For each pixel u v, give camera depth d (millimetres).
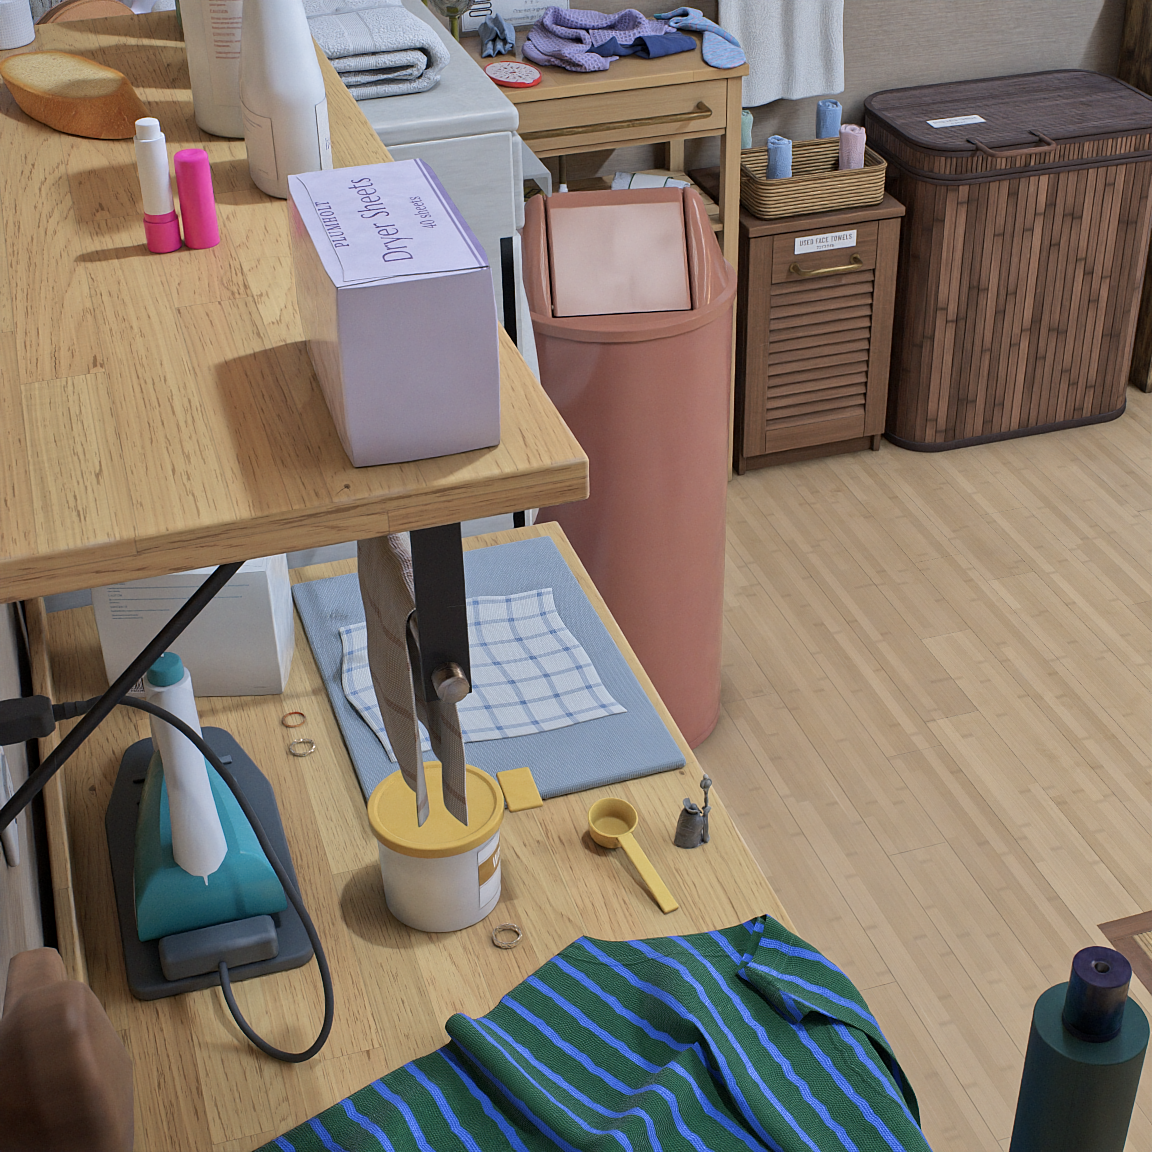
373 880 1329
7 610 1490
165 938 1231
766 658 3000
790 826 2646
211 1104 1154
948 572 3206
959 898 2511
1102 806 2667
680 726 2755
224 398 829
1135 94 3459
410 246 758
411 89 1591
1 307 920
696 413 2473
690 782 1415
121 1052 198
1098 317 3519
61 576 728
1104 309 3513
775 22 3285
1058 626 3059
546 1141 1111
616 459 2465
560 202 2413
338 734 1476
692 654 2698
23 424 812
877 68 3492
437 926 1277
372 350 742
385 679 969
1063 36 3578
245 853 1241
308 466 774
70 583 731
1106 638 3026
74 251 980
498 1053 1155
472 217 1601
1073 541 3284
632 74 3003
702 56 3079
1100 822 2637
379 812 1265
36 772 832
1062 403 3604
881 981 2382
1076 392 3601
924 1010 2337
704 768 2763
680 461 2496
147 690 1306
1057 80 3537
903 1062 2265
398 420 762
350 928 1287
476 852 1252
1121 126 3303
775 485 3475
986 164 3261
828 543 3296
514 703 1490
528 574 1655
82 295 930
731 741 2817
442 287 736
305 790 1417
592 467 2476
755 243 3233
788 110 3482
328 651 1559
